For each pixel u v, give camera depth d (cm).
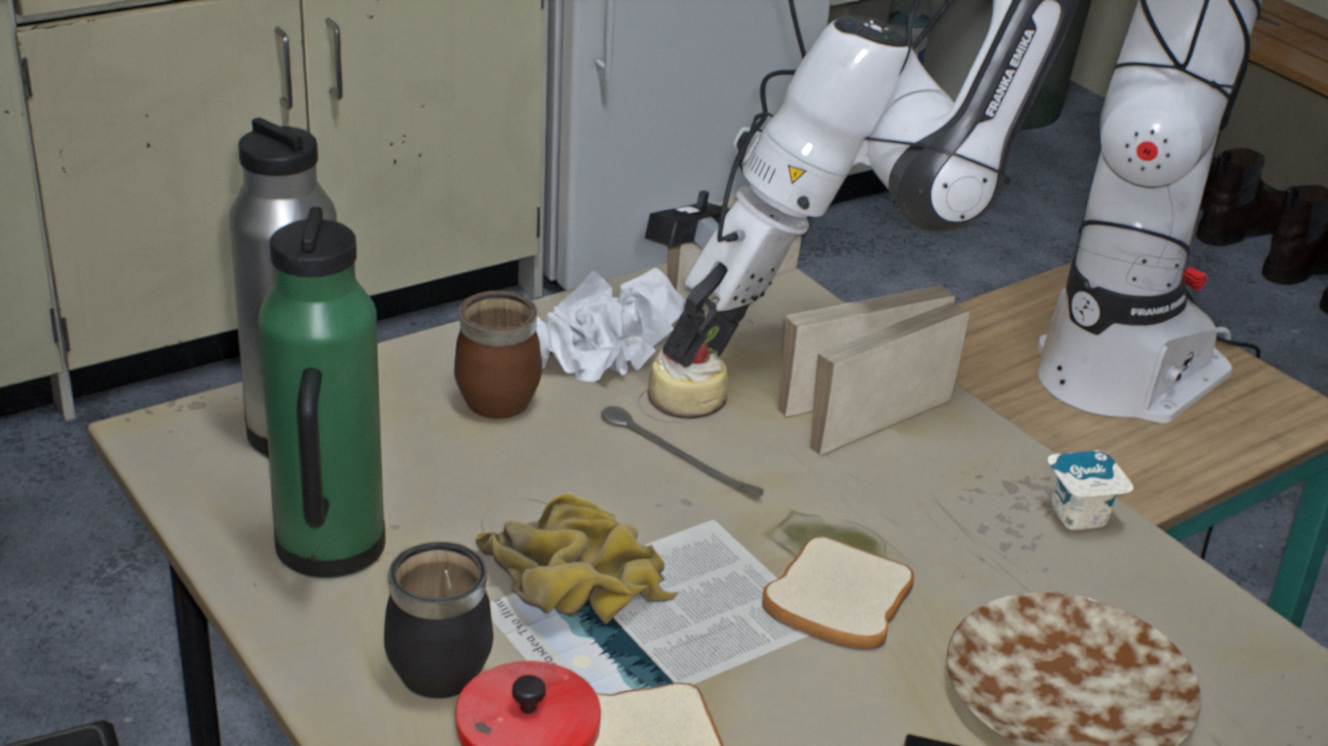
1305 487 197.7
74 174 272.2
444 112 302.7
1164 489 179.4
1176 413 190.3
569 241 324.5
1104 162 184.7
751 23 321.9
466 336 166.9
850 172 365.1
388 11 287.5
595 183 320.5
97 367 299.6
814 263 353.7
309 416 136.0
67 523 272.0
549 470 164.6
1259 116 392.5
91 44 263.6
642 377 178.8
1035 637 147.7
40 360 284.5
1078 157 401.8
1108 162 171.9
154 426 167.1
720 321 175.9
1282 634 150.7
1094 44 429.3
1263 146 393.6
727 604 149.9
